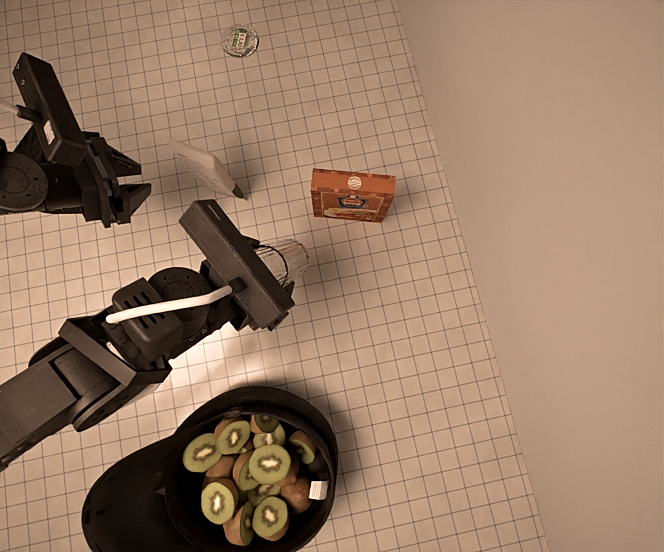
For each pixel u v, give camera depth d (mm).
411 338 613
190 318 296
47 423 274
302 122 674
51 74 357
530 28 370
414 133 672
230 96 682
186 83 685
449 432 590
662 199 272
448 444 587
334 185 520
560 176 372
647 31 257
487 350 610
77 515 568
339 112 677
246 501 519
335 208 588
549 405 479
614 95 293
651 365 311
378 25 707
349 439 587
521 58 393
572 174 355
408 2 660
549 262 417
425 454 584
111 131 669
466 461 583
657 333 299
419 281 628
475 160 538
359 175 523
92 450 583
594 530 438
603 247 336
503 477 579
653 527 346
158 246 636
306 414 518
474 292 626
